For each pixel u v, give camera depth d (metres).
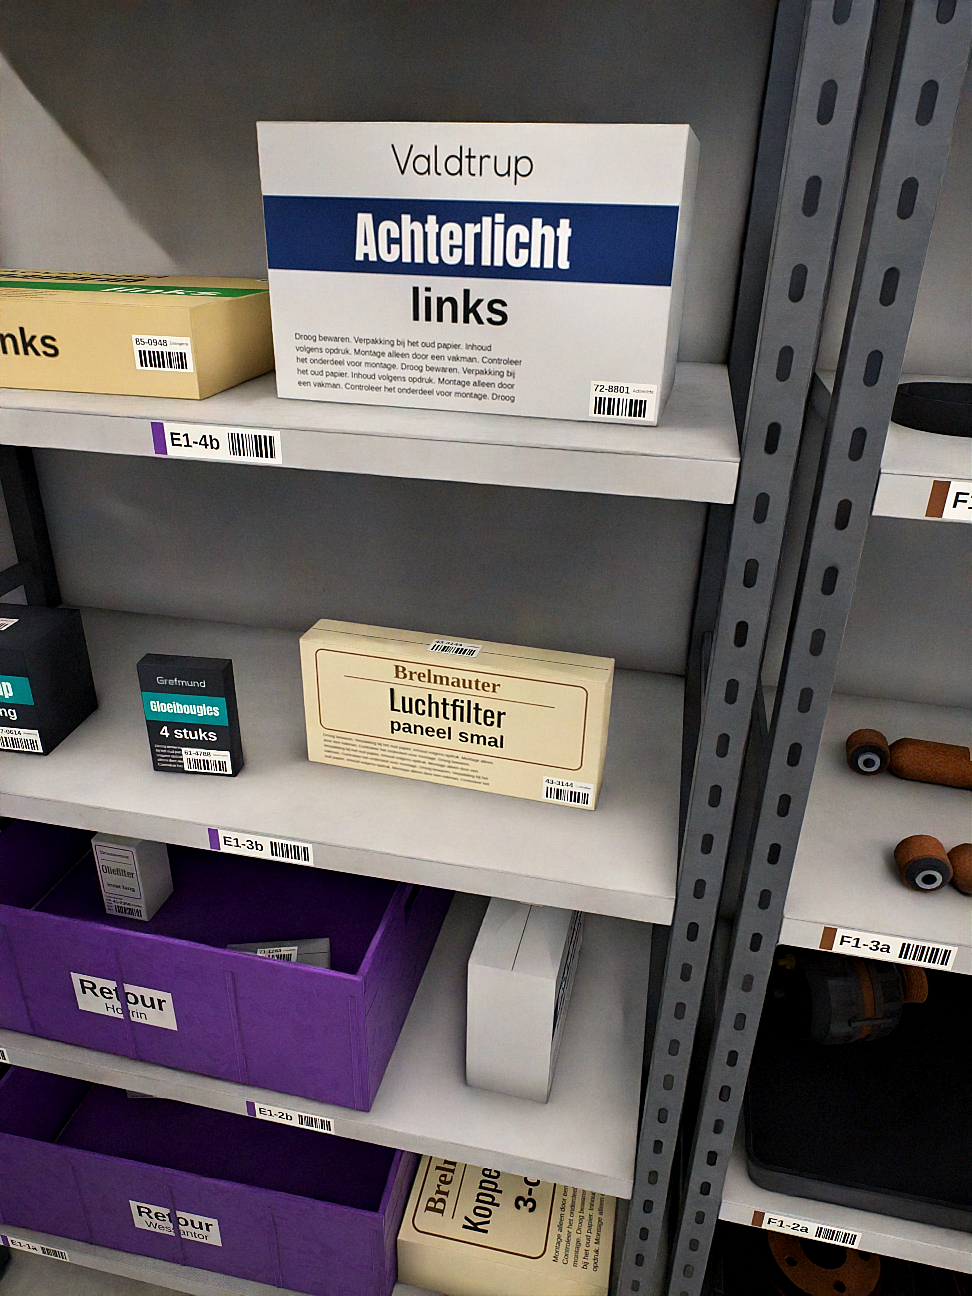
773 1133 1.047
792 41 0.868
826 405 0.892
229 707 0.938
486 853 0.869
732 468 0.646
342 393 0.777
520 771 0.935
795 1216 0.966
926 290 0.960
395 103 0.989
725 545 1.092
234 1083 1.094
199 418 0.716
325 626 0.966
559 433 0.698
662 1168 0.975
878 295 0.579
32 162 1.099
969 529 1.055
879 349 0.592
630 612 1.187
